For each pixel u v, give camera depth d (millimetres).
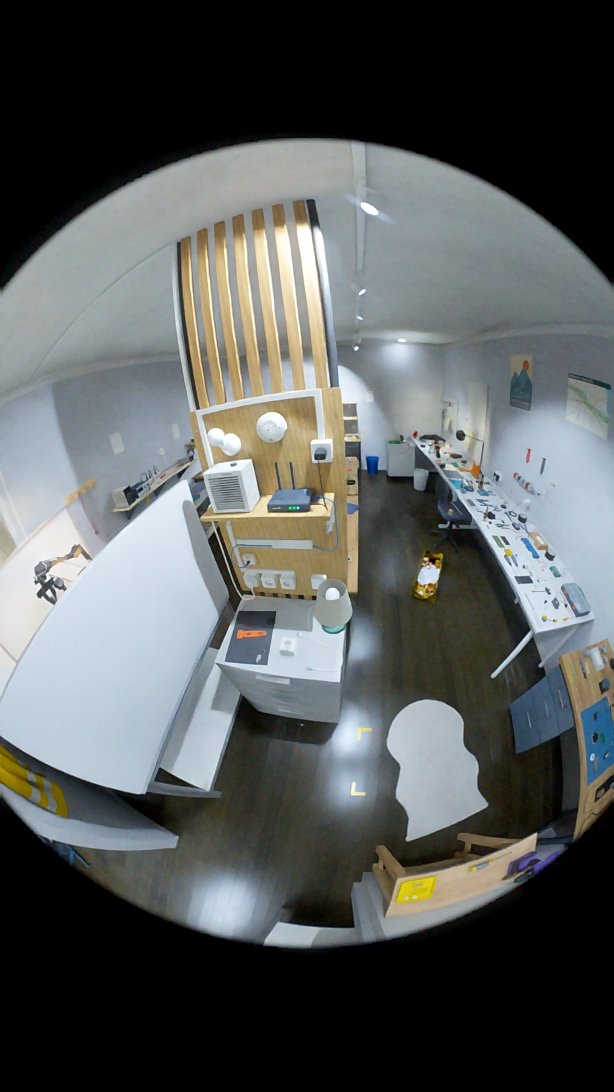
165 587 814
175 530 873
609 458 621
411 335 2677
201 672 1528
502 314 971
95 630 486
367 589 2355
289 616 1217
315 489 922
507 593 1988
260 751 1241
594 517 859
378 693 1519
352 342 3459
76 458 1378
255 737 1326
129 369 1714
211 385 3331
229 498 837
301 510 815
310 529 1034
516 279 398
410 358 3443
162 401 2358
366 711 1423
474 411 2629
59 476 1229
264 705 1338
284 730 1367
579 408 798
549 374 1006
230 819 809
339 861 551
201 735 1143
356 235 473
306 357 3783
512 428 1842
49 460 1096
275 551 1139
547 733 597
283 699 1161
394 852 544
